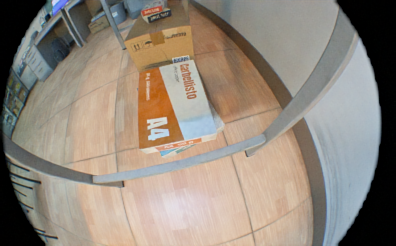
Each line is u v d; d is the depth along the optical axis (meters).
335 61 0.058
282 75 0.410
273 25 0.325
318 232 0.180
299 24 0.209
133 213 0.358
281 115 0.194
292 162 0.379
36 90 1.027
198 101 0.390
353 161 0.122
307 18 0.163
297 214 0.289
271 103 0.485
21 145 0.576
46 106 0.688
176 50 0.495
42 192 0.354
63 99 0.653
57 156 0.466
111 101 0.562
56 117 0.591
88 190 0.392
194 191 0.383
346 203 0.100
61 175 0.155
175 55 0.518
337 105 0.187
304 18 0.174
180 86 0.420
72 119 0.555
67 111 0.590
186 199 0.374
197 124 0.361
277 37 0.342
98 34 1.095
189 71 0.445
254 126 0.452
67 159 0.455
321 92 0.096
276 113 0.465
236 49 0.640
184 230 0.329
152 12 0.415
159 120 0.376
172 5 1.148
